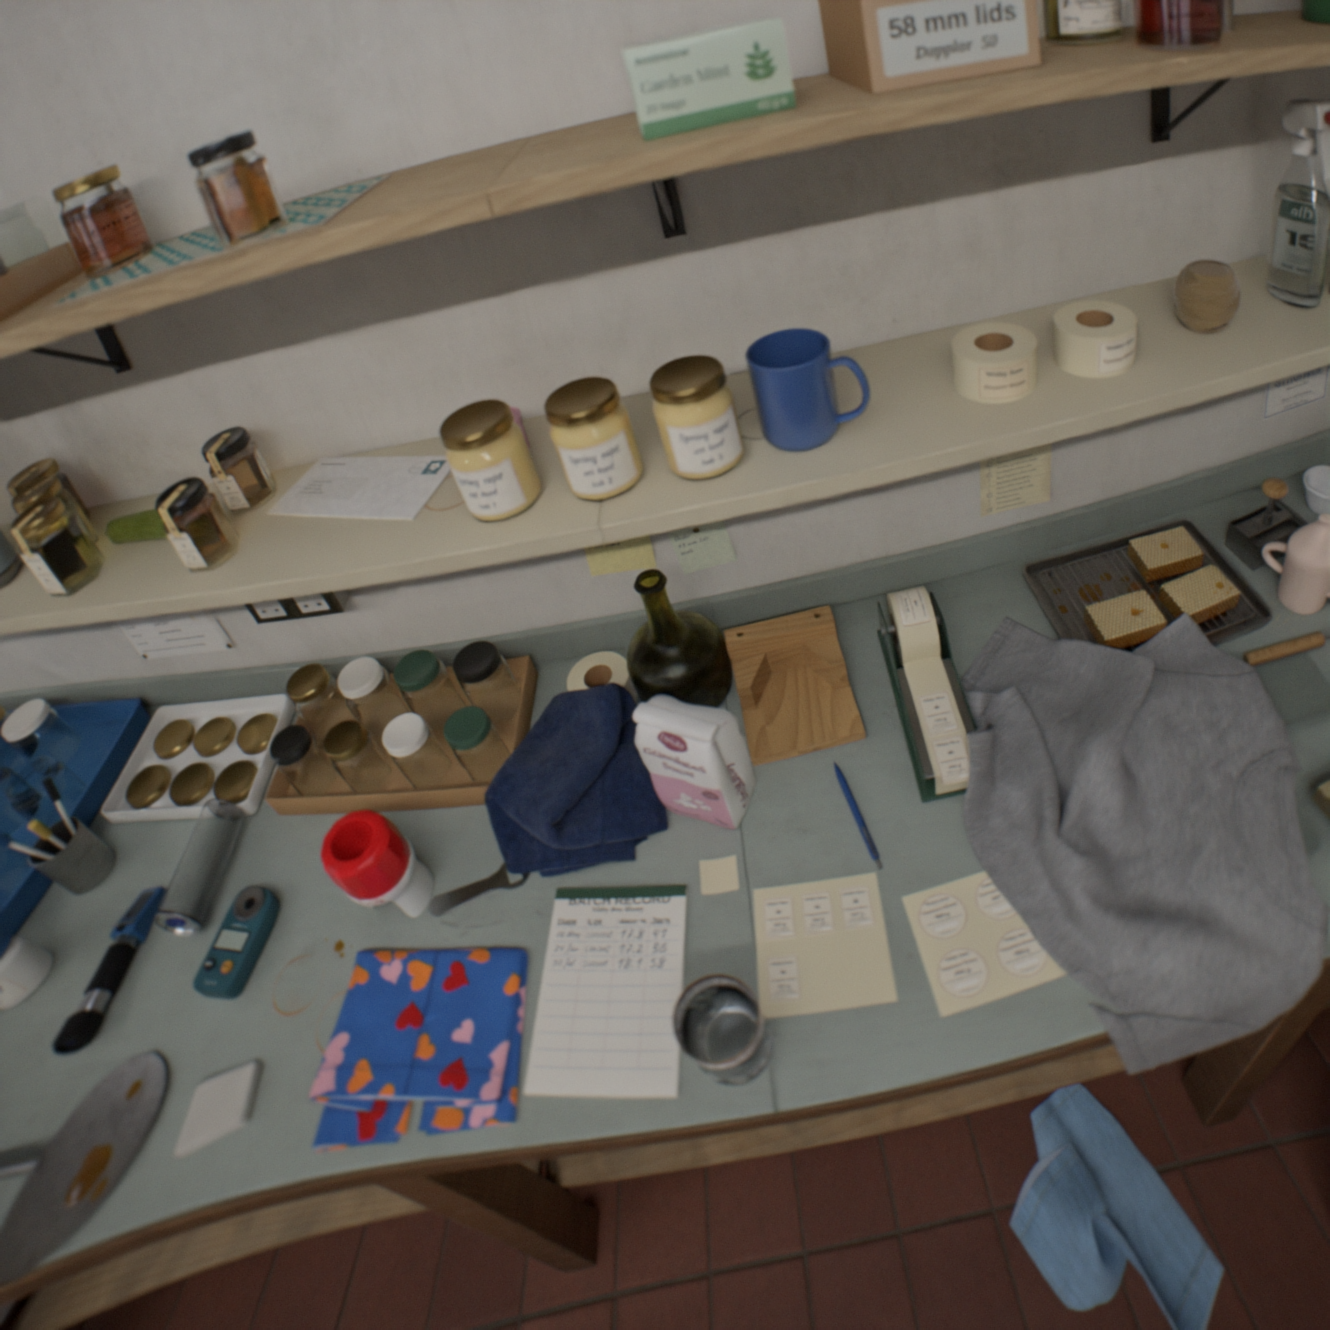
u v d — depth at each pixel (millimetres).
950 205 831
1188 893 579
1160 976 525
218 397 838
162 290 540
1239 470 1032
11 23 625
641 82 562
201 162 531
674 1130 502
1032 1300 827
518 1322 887
